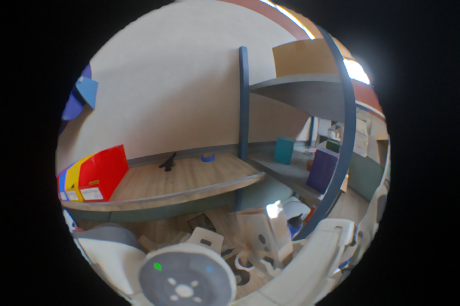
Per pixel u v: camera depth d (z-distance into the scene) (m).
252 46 0.346
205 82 0.377
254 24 0.231
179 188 0.263
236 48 0.333
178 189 0.258
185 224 0.525
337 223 0.074
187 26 0.168
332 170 0.198
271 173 0.415
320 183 0.241
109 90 0.181
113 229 0.061
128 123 0.304
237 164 0.408
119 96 0.230
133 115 0.303
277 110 0.592
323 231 0.084
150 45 0.167
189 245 0.071
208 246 0.158
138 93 0.275
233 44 0.315
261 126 0.585
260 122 0.572
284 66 0.241
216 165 0.399
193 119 0.426
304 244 0.090
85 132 0.163
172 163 0.388
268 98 0.532
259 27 0.253
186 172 0.346
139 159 0.381
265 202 0.930
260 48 0.364
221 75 0.387
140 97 0.287
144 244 0.336
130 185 0.250
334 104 0.229
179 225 0.513
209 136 0.486
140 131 0.344
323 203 0.180
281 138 0.458
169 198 0.224
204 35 0.241
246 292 0.174
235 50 0.339
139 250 0.076
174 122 0.397
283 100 0.505
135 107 0.294
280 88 0.315
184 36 0.211
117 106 0.244
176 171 0.351
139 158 0.379
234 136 0.539
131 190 0.229
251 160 0.532
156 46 0.188
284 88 0.303
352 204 1.055
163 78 0.296
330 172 0.205
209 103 0.425
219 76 0.386
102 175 0.156
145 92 0.289
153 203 0.210
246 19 0.191
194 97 0.389
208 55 0.316
